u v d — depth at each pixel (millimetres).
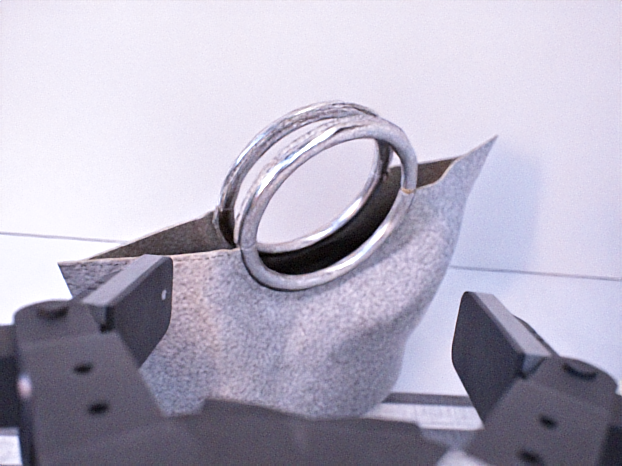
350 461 57
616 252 625
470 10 407
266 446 58
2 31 415
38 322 79
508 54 435
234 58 434
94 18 408
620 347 577
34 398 52
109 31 416
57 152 505
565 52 434
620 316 614
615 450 78
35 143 496
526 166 524
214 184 537
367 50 431
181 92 458
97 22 411
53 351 62
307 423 63
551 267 645
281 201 556
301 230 590
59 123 480
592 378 81
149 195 548
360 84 454
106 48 427
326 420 65
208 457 55
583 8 407
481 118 481
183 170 523
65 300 89
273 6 403
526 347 94
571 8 407
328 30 418
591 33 422
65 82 449
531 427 57
